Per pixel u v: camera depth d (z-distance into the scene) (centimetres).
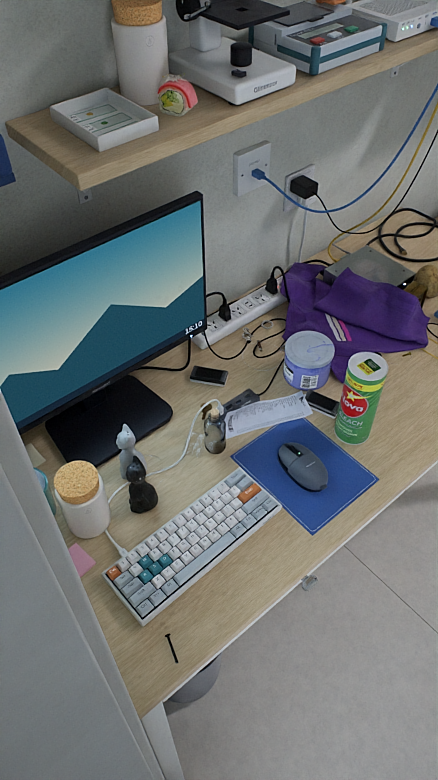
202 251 104.0
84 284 90.9
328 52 92.3
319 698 150.0
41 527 23.8
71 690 32.6
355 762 140.7
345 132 134.5
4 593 23.0
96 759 42.6
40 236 98.4
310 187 128.1
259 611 90.8
